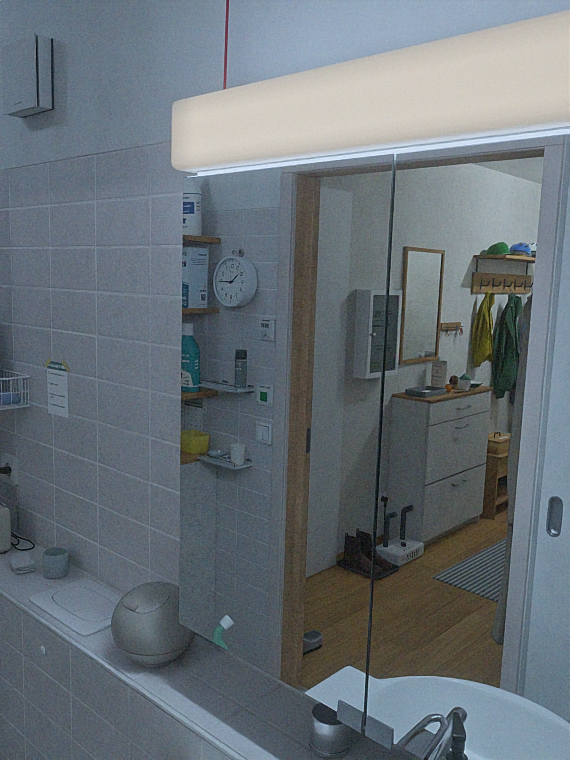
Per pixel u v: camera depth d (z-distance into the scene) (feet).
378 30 3.321
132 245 4.789
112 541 5.281
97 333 5.173
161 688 4.072
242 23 3.915
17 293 5.955
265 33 3.805
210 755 3.650
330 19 3.504
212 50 4.097
